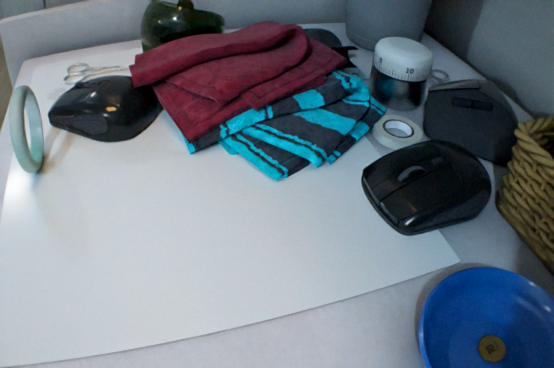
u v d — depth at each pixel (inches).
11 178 12.94
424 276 11.11
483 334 9.56
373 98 16.76
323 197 13.13
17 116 11.28
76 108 14.21
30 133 13.63
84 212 12.07
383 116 16.23
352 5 20.94
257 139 14.39
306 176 13.80
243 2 22.64
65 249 11.00
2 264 10.37
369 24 20.64
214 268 10.95
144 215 12.15
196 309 10.01
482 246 11.97
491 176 14.49
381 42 16.73
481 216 12.93
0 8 112.37
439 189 11.93
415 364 9.17
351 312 10.22
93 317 9.56
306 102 14.93
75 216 11.93
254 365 9.07
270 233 11.95
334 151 14.35
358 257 11.46
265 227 12.10
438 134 15.66
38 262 10.58
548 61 17.59
